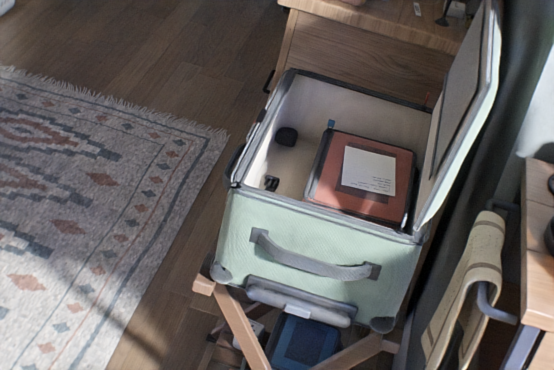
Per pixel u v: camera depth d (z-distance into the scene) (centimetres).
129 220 275.4
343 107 211.7
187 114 332.7
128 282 253.4
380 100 209.3
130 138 311.1
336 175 192.2
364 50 216.7
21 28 358.0
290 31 218.0
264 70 373.1
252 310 235.3
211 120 332.9
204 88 350.6
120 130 313.7
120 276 254.7
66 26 367.2
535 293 138.4
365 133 213.7
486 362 163.9
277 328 223.9
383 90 220.6
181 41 378.0
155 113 327.9
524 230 153.4
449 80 191.1
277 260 167.4
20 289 241.8
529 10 207.0
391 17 212.4
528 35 197.5
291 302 172.3
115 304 245.3
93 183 286.3
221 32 392.7
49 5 379.1
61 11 377.0
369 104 210.2
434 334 169.2
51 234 262.5
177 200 288.8
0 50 340.9
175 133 319.6
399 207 187.3
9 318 232.5
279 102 195.2
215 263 176.5
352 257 168.6
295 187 201.4
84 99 324.7
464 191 225.8
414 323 244.9
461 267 163.8
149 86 343.0
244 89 356.8
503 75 218.3
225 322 233.7
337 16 211.9
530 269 143.2
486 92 151.4
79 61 346.8
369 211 184.5
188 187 295.6
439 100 200.1
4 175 279.5
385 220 183.6
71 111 316.6
